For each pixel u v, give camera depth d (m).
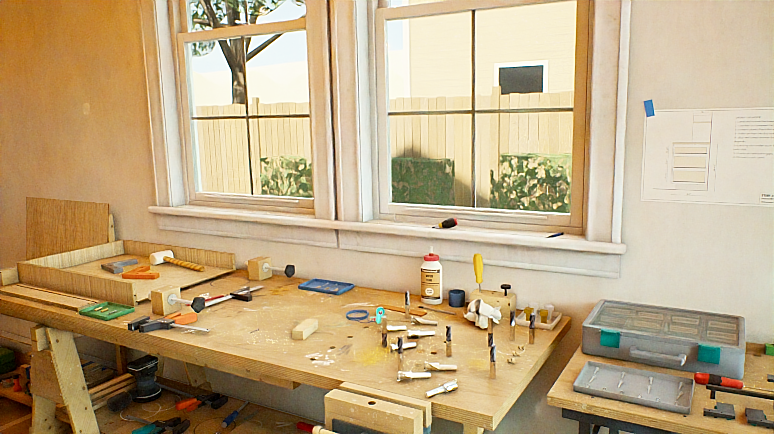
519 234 2.097
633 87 1.840
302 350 1.789
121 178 3.116
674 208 1.836
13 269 2.604
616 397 1.433
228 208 2.857
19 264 2.601
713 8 1.705
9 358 3.783
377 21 2.331
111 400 2.567
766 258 1.737
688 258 1.839
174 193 2.957
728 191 1.757
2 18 3.414
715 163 1.762
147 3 2.804
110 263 2.775
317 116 2.426
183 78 2.897
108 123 3.098
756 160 1.710
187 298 2.334
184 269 2.709
